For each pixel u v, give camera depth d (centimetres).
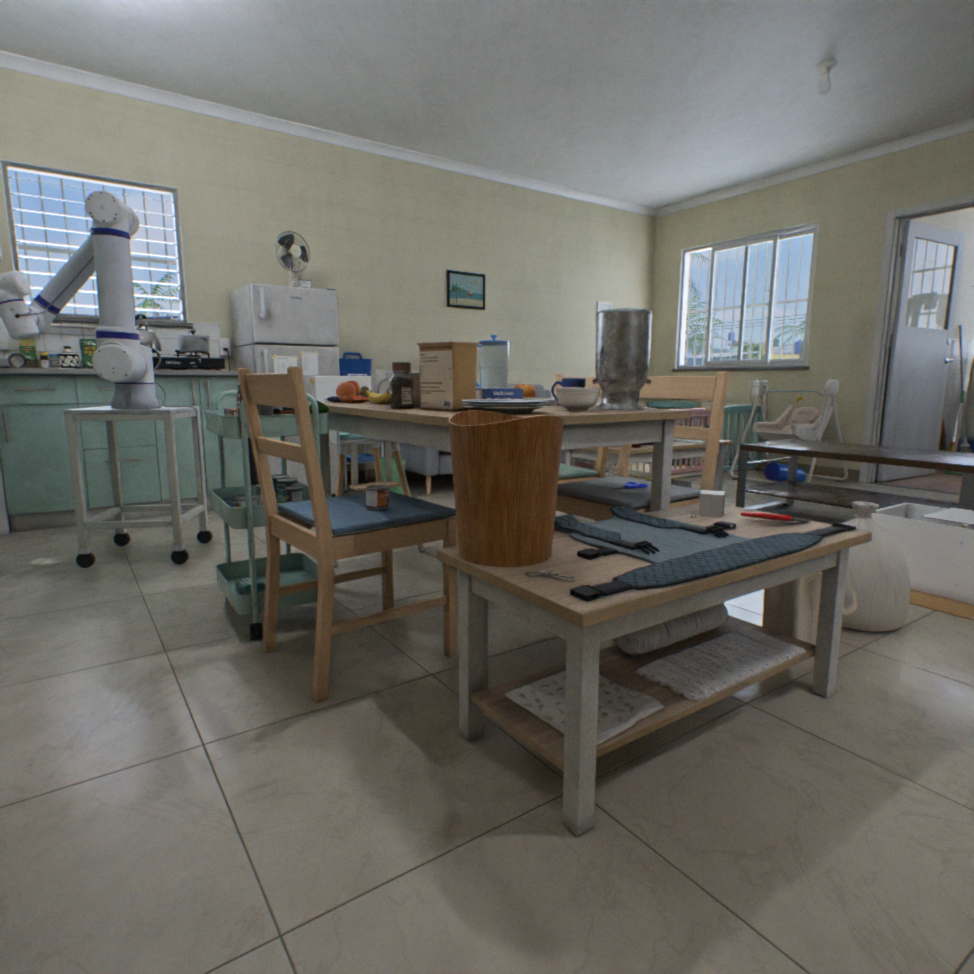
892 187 475.2
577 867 107.0
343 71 362.4
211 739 144.5
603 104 404.2
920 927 95.9
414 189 497.8
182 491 379.2
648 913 97.9
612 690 142.9
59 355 362.2
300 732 147.4
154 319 409.7
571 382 203.5
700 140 464.5
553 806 122.1
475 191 529.6
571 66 355.6
